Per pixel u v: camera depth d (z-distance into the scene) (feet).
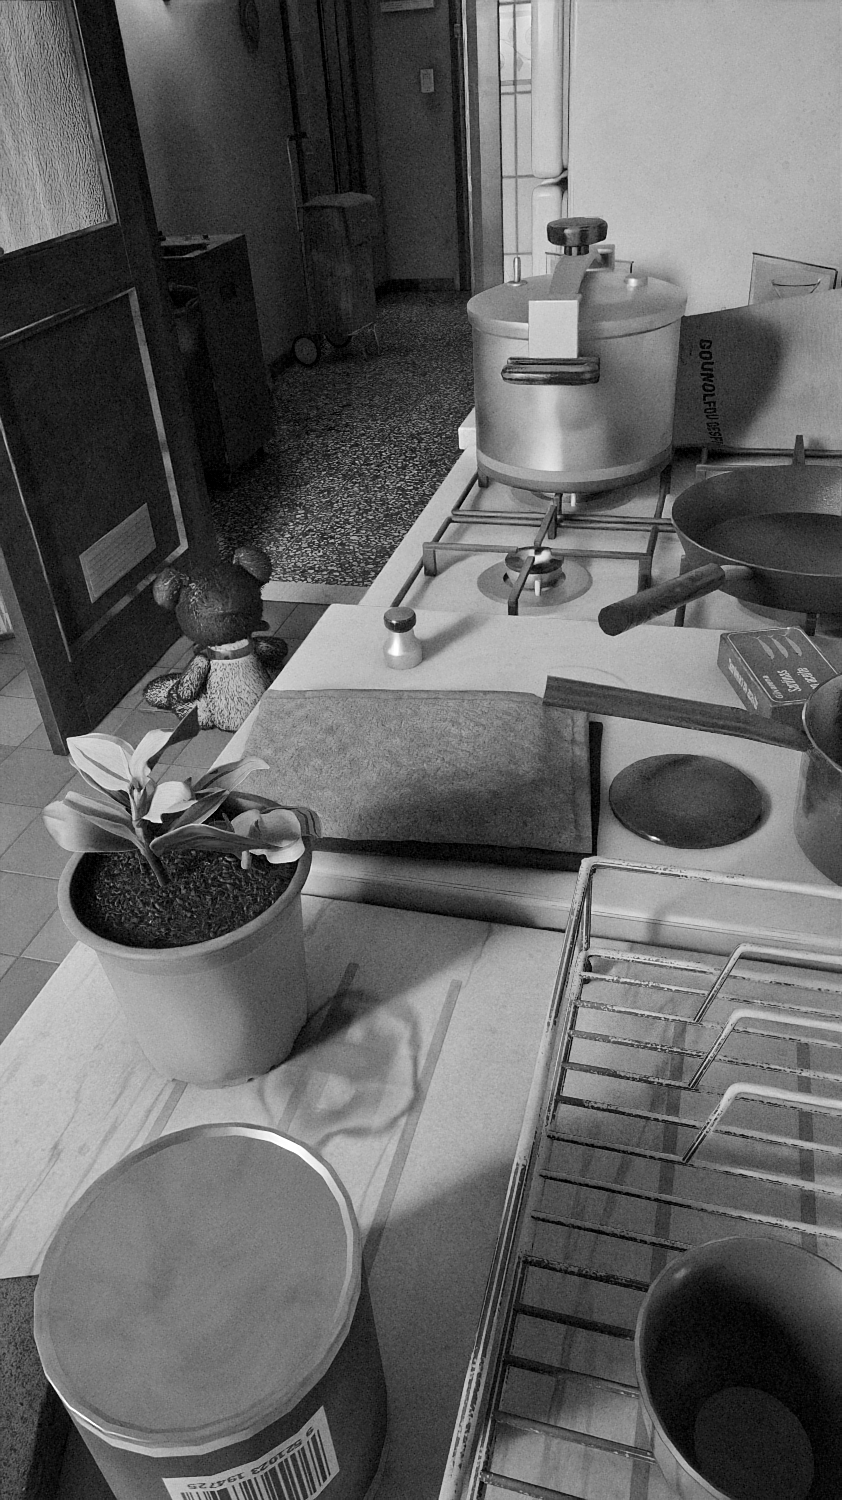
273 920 1.511
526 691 2.569
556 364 3.249
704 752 2.307
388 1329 1.369
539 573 3.222
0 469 6.713
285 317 16.594
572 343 3.214
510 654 2.726
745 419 4.216
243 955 1.531
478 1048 1.738
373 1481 1.200
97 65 7.269
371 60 19.099
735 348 4.276
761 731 1.910
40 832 7.036
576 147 5.352
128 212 7.810
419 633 2.856
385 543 10.689
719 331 4.281
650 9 4.947
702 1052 1.598
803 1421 1.150
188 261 11.952
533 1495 1.133
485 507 3.881
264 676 7.774
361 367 16.511
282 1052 1.729
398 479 12.212
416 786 2.146
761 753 2.290
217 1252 1.073
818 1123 1.579
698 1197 1.493
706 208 5.349
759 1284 1.164
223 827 1.708
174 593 7.303
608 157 5.339
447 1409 1.285
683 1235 1.448
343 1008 1.830
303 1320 1.010
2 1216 1.542
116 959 1.515
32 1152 1.629
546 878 2.001
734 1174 1.432
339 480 12.318
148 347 8.234
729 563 2.785
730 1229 1.451
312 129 18.795
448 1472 0.979
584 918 1.753
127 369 8.070
